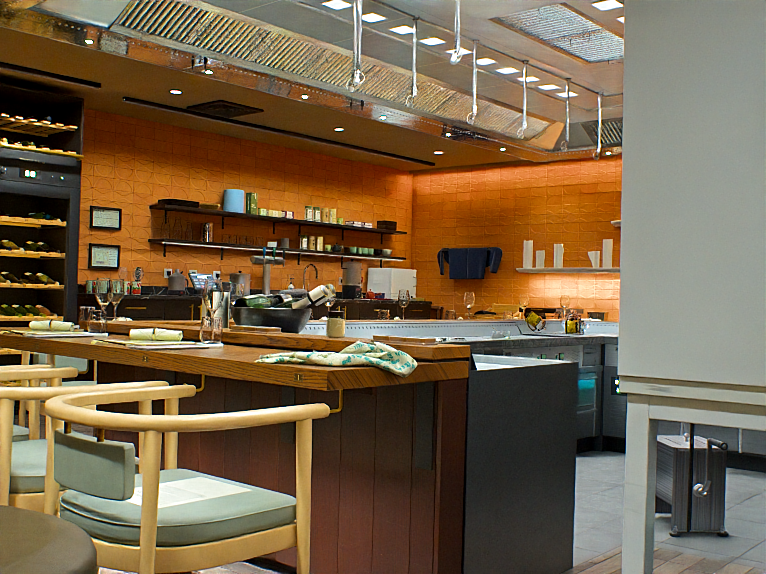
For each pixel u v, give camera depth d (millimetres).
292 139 8549
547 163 9380
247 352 2664
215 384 3137
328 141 8520
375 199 10092
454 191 10186
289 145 8900
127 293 7007
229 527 1950
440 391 2474
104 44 4186
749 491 4357
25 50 5509
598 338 5398
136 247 7682
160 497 2056
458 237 10131
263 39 4438
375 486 2623
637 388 1366
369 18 4200
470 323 5490
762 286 1240
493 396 2660
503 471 2708
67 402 2126
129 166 7617
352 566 2676
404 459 2553
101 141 7404
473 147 8731
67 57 5666
